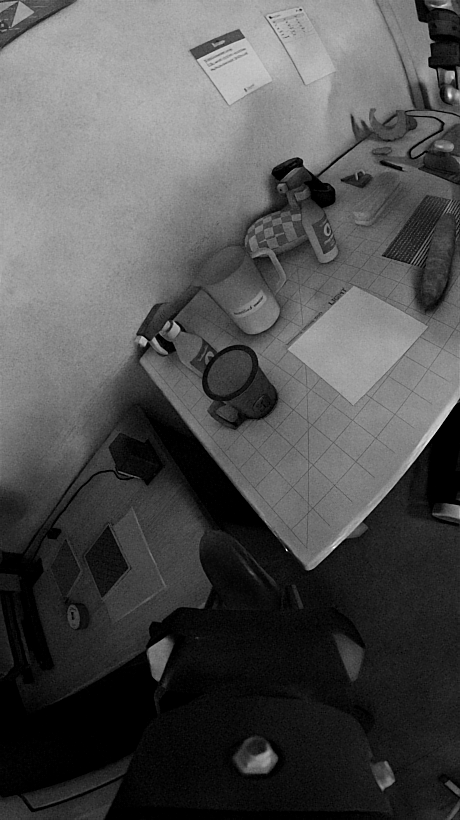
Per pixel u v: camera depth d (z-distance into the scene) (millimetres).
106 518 822
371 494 390
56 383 794
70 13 193
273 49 458
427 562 900
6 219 477
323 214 521
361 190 662
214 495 857
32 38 205
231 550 181
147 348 913
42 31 202
